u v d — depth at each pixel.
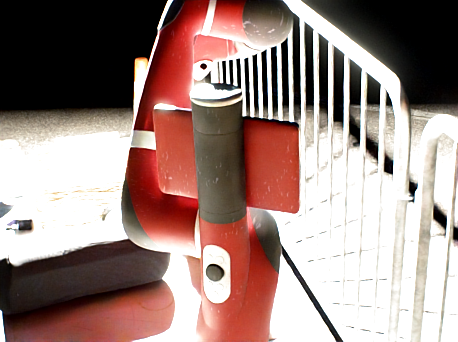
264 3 1.631
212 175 1.395
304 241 3.046
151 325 1.863
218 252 1.454
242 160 1.406
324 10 6.325
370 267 3.335
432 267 3.309
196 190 1.490
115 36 6.014
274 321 1.855
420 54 5.416
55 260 1.858
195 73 2.058
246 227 1.464
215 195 1.410
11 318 1.904
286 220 3.685
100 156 2.416
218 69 3.984
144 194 1.576
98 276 1.895
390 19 6.077
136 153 1.605
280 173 1.408
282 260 3.413
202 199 1.430
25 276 1.834
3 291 1.838
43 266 1.849
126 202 1.596
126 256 1.901
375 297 2.456
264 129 1.385
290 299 3.179
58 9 6.707
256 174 1.426
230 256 1.457
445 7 6.297
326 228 3.610
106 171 2.430
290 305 3.146
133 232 1.591
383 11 6.253
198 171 1.413
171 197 1.559
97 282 1.900
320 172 4.058
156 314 1.898
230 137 1.368
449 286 3.190
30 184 2.193
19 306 1.855
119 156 2.418
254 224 1.514
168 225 1.550
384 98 2.181
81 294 1.908
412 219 3.637
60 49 5.833
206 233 1.453
